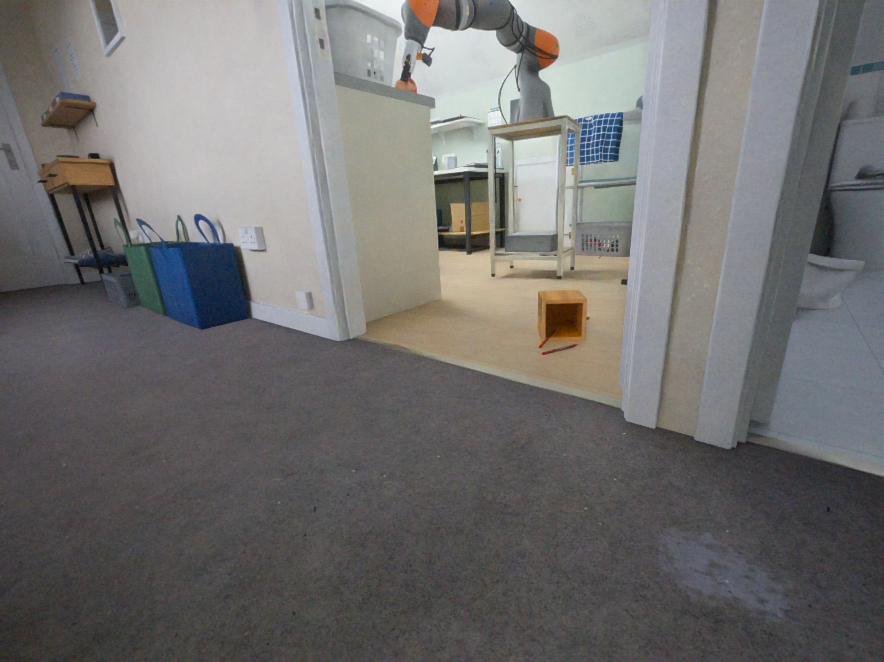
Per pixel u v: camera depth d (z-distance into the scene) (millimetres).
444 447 742
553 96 3453
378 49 1517
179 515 607
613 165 3304
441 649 403
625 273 2340
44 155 2960
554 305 1367
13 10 2740
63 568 524
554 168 3608
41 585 501
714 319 648
